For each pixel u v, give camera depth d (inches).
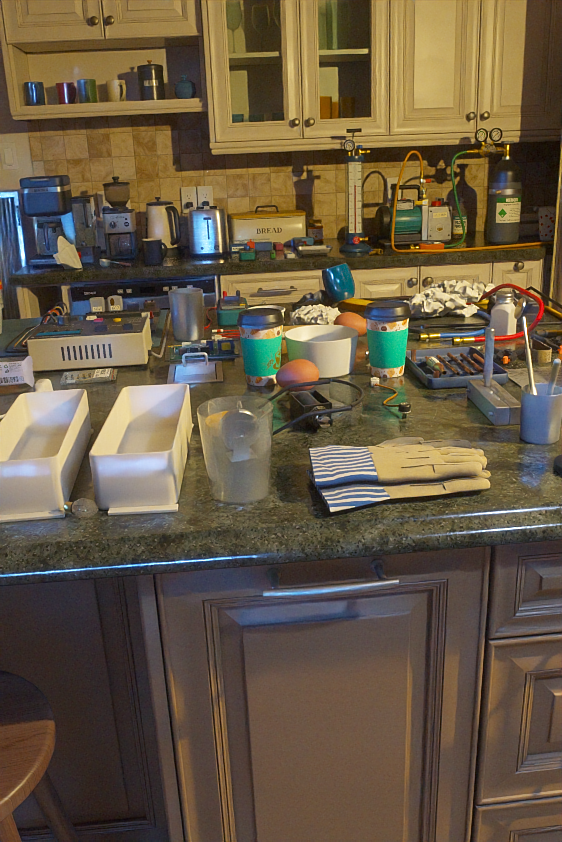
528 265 120.42
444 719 40.10
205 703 38.38
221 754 39.65
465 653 38.95
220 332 72.58
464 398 51.12
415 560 36.80
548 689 40.41
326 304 82.36
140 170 135.13
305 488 38.74
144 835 55.02
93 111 120.86
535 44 121.40
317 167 137.69
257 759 39.93
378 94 121.92
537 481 38.34
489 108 124.10
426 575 36.97
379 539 34.82
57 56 127.31
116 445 42.99
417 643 38.66
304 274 119.73
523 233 133.32
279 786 40.70
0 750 36.57
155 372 60.33
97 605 48.05
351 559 36.42
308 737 39.73
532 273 120.77
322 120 122.66
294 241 130.66
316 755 40.20
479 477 37.39
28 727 37.96
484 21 119.66
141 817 54.81
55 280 115.36
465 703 40.06
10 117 130.52
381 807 41.89
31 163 133.36
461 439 44.16
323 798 41.27
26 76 125.87
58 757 51.82
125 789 53.31
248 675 38.05
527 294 71.54
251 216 132.29
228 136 122.17
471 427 45.92
